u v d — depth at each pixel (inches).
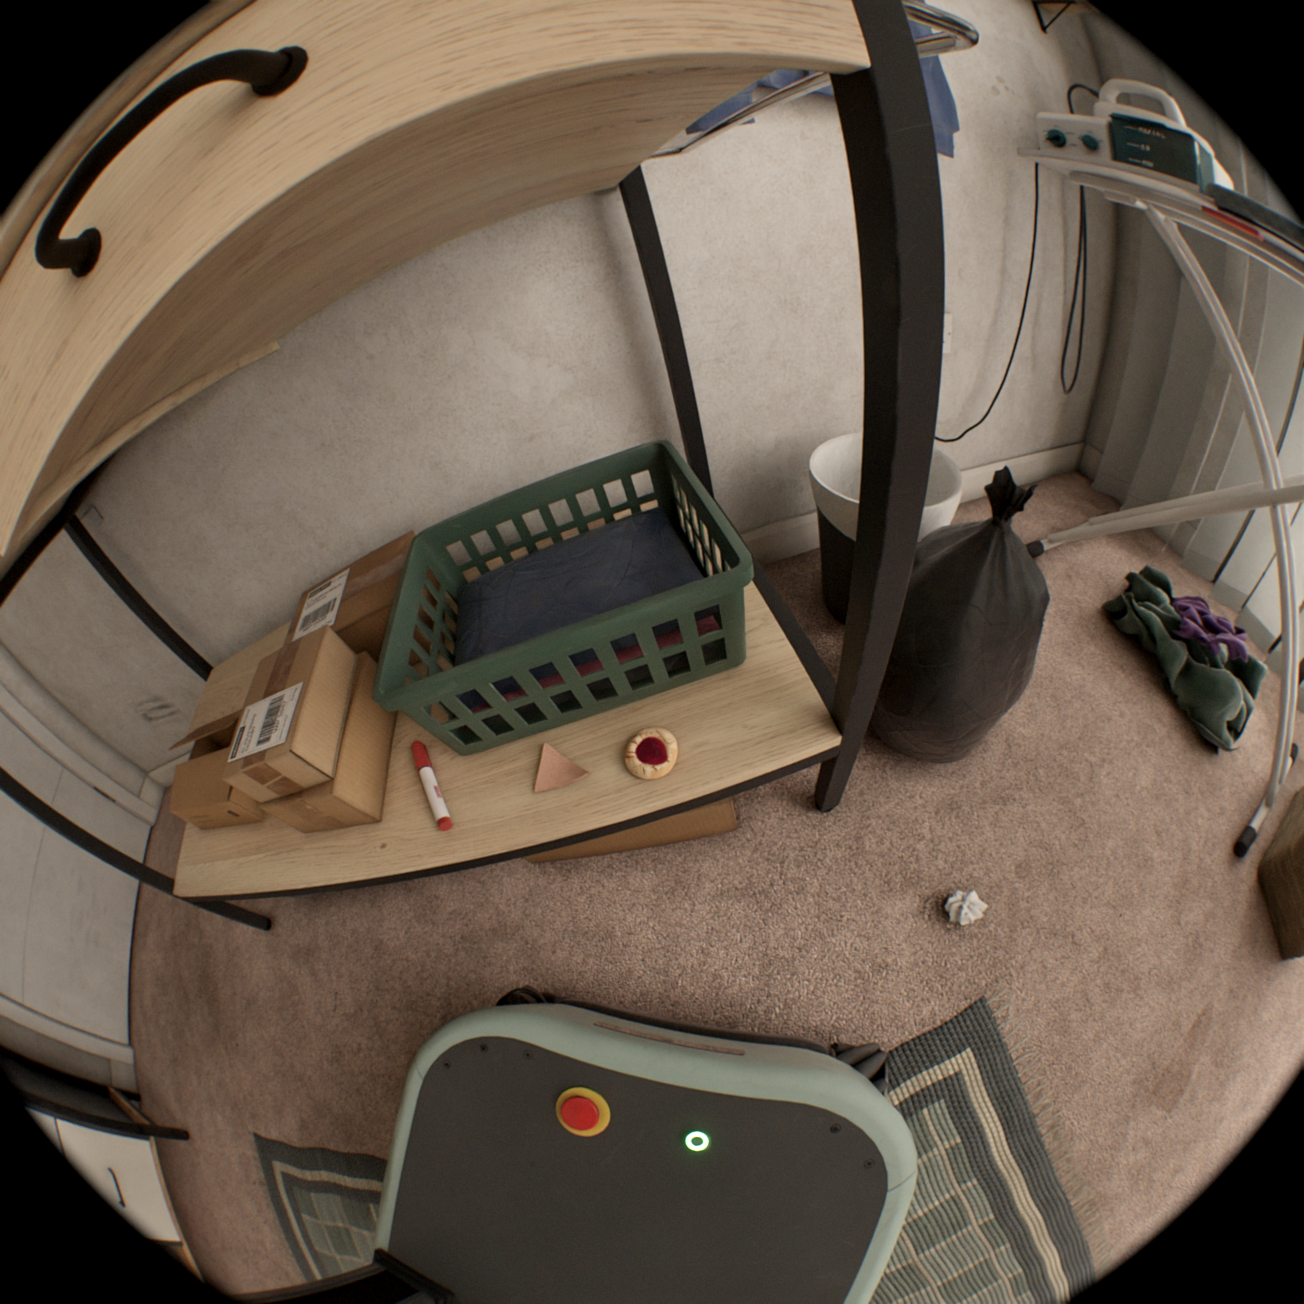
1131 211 11.94
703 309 22.79
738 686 19.41
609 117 5.12
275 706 16.62
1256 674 13.63
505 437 26.14
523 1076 10.72
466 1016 12.57
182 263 2.36
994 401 28.52
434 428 24.36
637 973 20.90
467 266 18.00
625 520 24.28
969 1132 10.02
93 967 15.66
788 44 2.16
